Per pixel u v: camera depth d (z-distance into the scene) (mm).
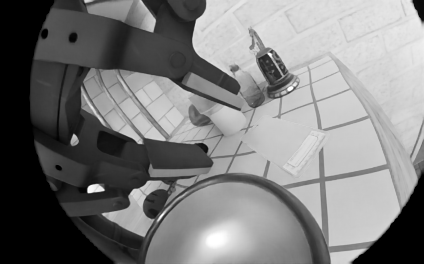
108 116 359
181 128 504
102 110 346
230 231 69
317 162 105
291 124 170
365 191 53
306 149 125
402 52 174
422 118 189
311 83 222
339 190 70
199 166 64
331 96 162
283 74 246
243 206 74
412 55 155
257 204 69
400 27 147
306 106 184
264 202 65
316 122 147
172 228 59
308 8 247
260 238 58
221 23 343
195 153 75
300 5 251
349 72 170
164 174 51
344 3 203
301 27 279
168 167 51
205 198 74
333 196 70
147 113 453
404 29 141
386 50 202
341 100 142
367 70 256
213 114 233
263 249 51
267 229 60
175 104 606
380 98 268
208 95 54
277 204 57
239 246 59
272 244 51
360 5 186
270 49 240
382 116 84
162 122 527
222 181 67
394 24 156
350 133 102
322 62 253
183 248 53
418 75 161
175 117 585
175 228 61
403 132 262
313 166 105
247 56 371
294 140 145
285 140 154
